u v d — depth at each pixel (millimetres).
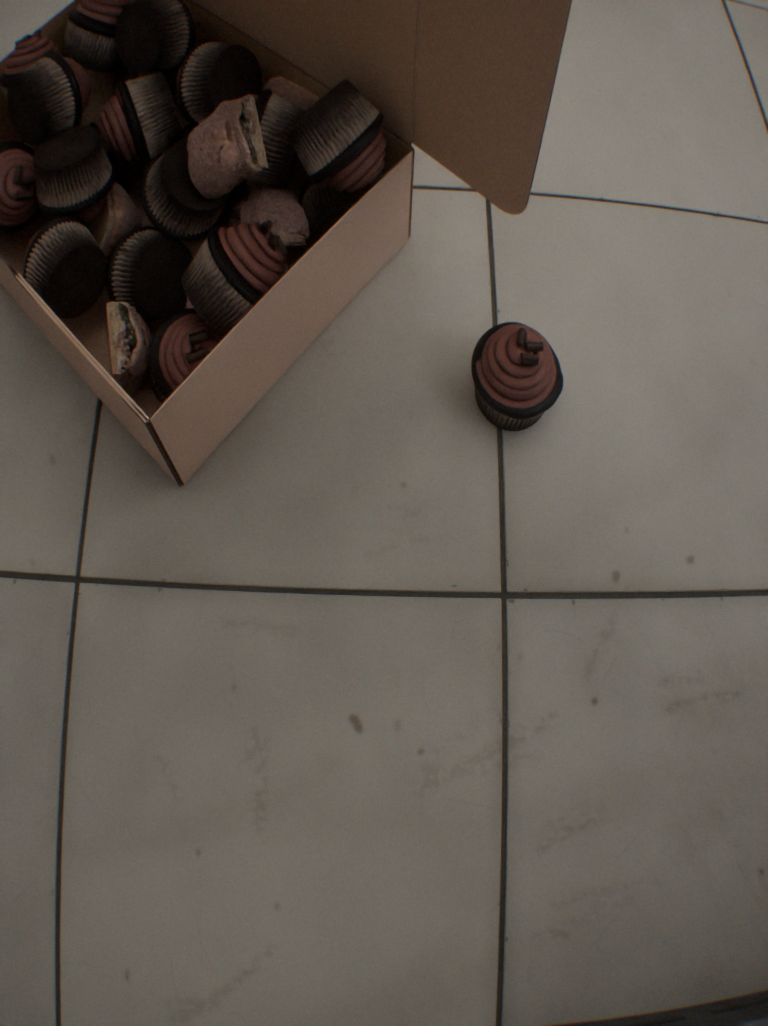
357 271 585
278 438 575
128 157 575
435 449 572
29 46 565
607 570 543
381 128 513
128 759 504
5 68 591
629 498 559
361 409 582
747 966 450
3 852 481
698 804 490
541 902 473
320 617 535
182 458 537
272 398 585
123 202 585
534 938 466
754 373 591
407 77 484
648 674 519
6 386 592
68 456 572
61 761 504
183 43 566
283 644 529
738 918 462
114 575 544
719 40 719
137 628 533
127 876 479
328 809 495
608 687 517
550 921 469
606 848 483
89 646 528
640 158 659
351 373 591
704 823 485
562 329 602
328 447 573
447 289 613
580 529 552
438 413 580
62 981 453
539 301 610
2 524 556
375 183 528
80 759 504
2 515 558
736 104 687
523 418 540
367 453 571
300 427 578
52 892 474
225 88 552
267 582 543
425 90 481
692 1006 420
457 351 596
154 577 544
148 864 482
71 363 579
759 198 648
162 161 530
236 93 562
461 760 504
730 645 524
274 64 581
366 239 564
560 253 624
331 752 507
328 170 501
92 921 468
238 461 570
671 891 472
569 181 648
